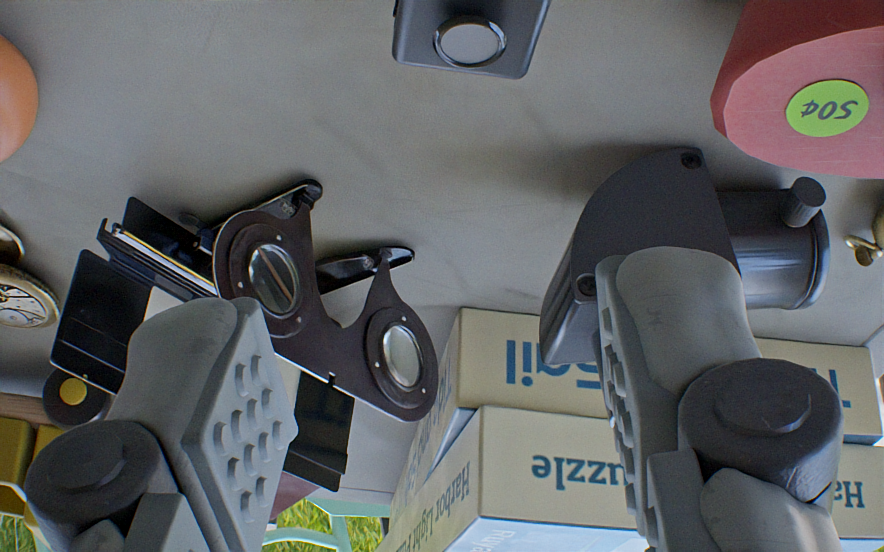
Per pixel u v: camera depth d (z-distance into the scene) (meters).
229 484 0.083
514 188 0.325
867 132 0.237
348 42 0.268
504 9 0.211
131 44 0.268
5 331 0.432
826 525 0.066
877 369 0.438
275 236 0.307
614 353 0.088
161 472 0.076
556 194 0.327
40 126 0.300
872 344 0.416
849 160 0.247
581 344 0.290
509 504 0.346
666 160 0.297
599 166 0.313
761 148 0.245
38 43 0.267
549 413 0.369
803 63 0.217
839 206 0.327
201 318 0.091
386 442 0.526
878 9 0.205
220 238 0.288
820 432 0.067
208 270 0.353
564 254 0.288
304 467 0.371
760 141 0.243
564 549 0.376
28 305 0.382
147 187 0.329
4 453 0.432
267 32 0.265
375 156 0.312
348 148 0.309
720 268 0.087
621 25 0.259
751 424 0.068
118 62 0.275
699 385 0.074
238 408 0.088
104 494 0.072
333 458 0.384
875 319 0.396
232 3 0.255
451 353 0.399
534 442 0.361
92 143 0.308
